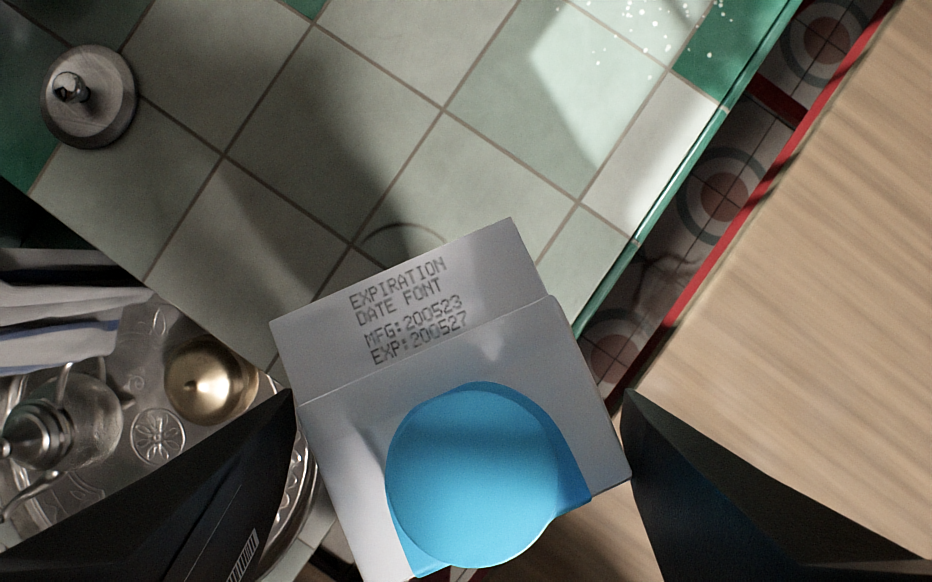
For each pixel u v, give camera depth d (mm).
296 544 677
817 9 1195
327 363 123
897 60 376
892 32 376
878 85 377
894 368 378
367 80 369
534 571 388
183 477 88
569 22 364
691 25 361
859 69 378
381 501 116
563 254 365
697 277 418
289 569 677
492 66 366
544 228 365
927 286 377
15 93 378
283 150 371
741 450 382
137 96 373
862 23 1192
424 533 100
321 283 371
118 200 376
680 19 361
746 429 382
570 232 365
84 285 418
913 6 376
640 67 362
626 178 363
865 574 57
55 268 391
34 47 378
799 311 380
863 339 379
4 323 364
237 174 373
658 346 395
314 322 125
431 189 368
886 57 377
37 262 375
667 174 362
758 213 382
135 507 80
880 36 378
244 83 372
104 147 376
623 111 363
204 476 88
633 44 362
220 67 373
